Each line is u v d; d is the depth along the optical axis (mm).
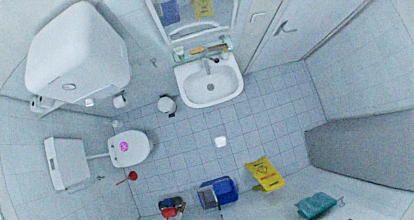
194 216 1584
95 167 1396
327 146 1445
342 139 1193
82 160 1115
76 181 958
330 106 1808
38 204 577
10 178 409
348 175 1149
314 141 1680
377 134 773
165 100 1773
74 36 335
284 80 2054
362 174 956
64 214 777
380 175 738
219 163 1931
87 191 1151
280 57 1760
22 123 658
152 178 1917
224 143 1962
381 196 618
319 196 1013
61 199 821
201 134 1981
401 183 489
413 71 512
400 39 558
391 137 635
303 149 1927
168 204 1705
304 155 1916
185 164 1936
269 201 1424
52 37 332
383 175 704
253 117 1997
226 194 1833
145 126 2006
